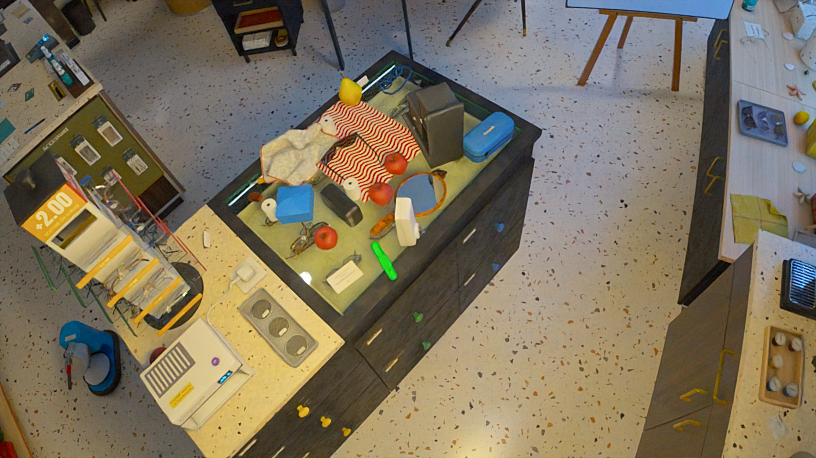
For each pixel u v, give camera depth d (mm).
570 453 1720
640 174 2327
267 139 2759
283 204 1333
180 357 1057
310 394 1226
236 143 2777
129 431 1954
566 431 1766
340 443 1732
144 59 3400
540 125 2564
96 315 2289
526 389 1874
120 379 2091
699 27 2863
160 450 1898
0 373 2166
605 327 1959
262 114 2875
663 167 2331
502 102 2683
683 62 2704
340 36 3178
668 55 2747
